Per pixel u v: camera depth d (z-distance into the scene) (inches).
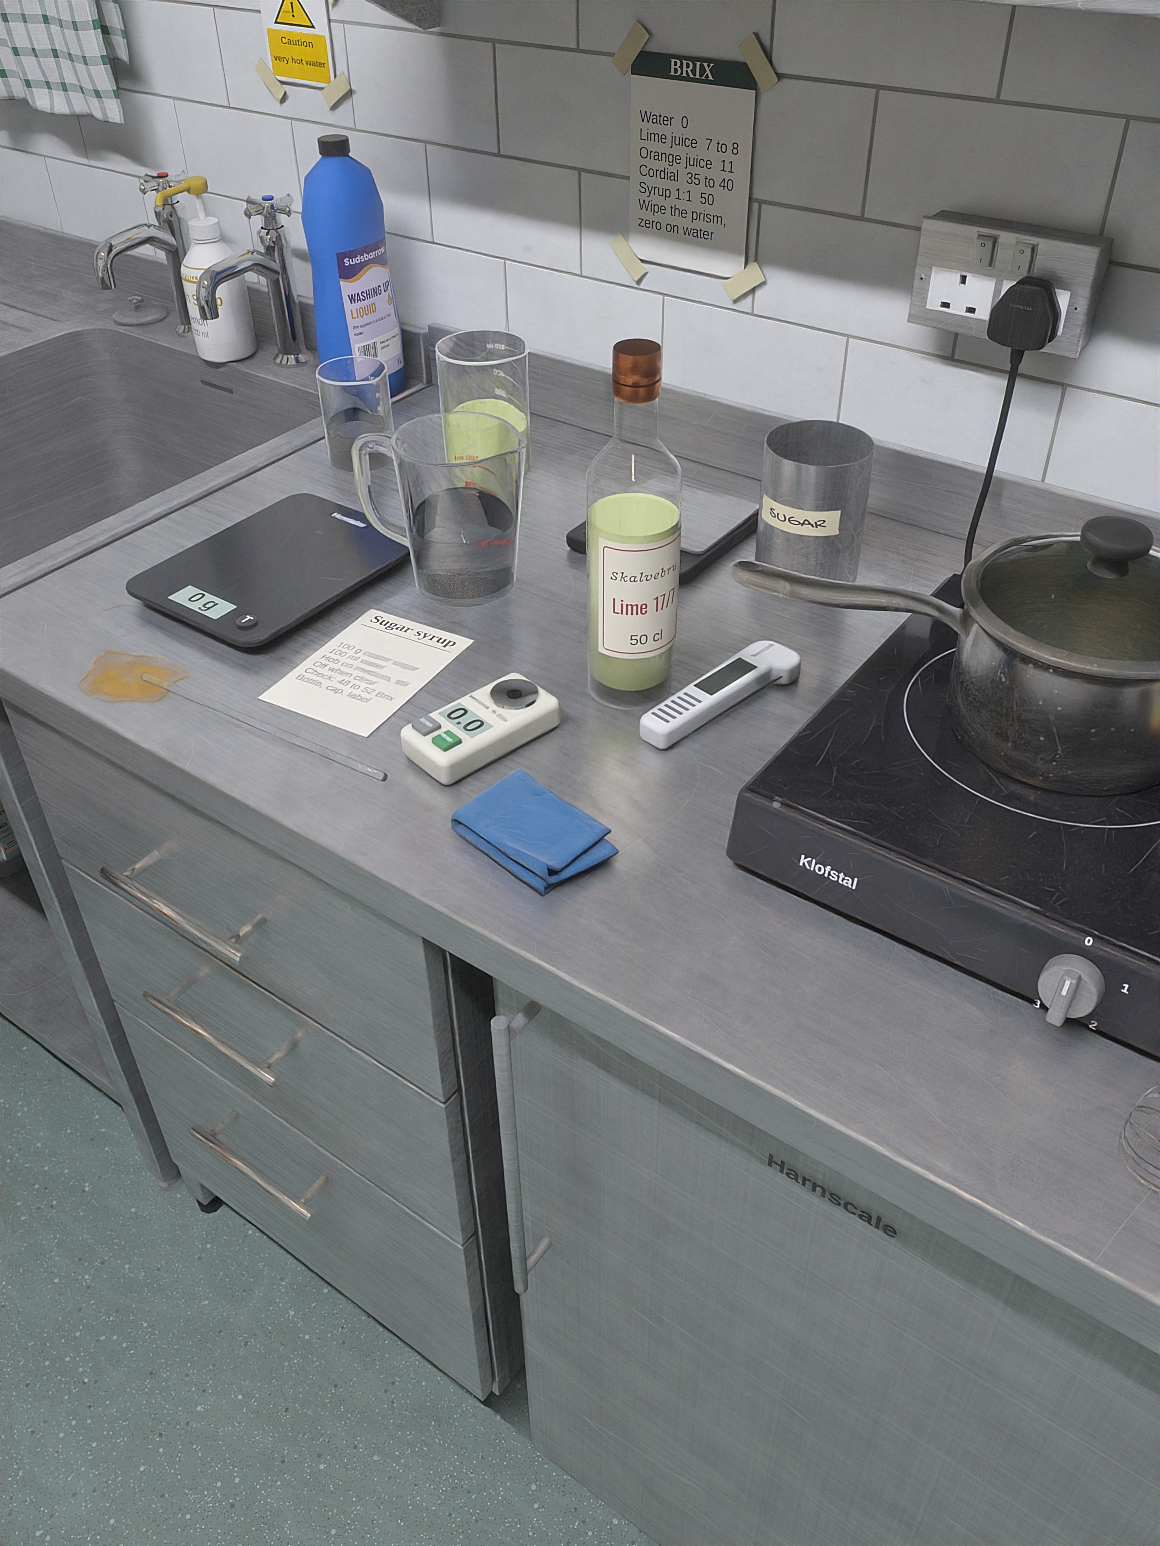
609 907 31.69
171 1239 63.63
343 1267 52.69
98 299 67.58
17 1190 65.93
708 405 49.38
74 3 56.58
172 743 37.21
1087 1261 24.17
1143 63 36.10
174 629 42.04
